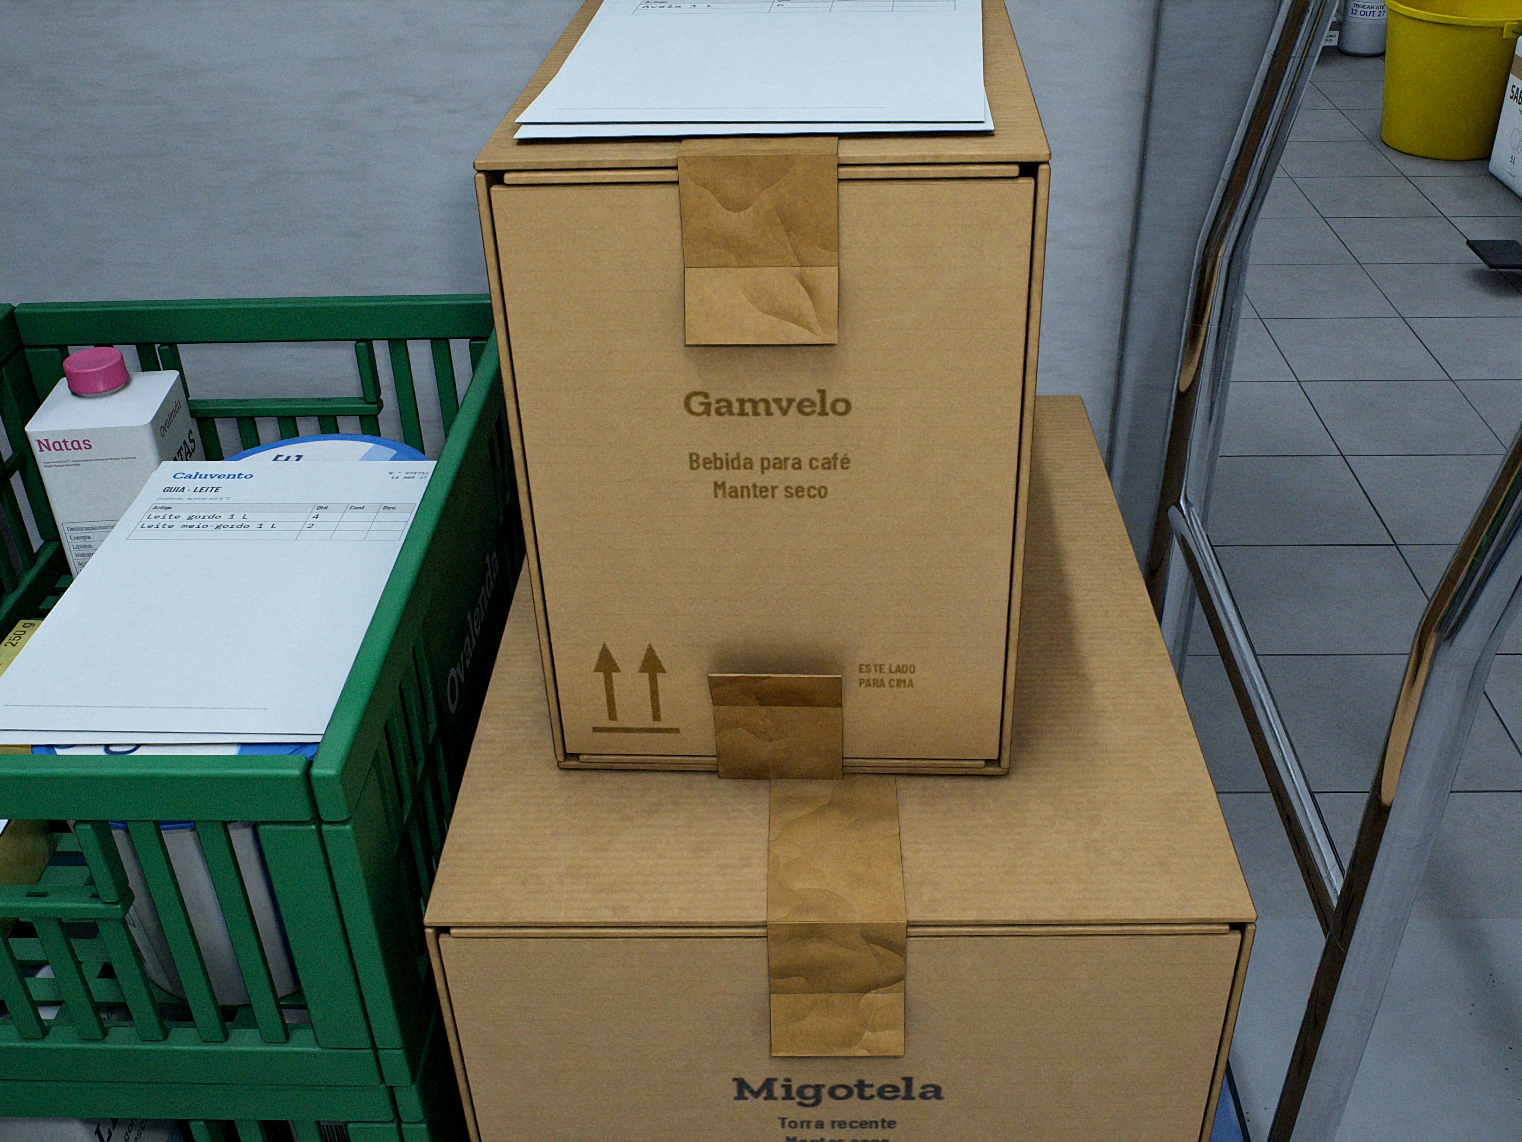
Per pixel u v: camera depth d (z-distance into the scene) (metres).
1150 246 0.879
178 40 0.854
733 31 0.573
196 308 0.829
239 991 0.607
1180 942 0.525
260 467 0.744
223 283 0.935
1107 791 0.575
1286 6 0.702
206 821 0.513
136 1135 0.712
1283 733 0.672
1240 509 1.707
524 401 0.505
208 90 0.869
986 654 0.549
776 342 0.475
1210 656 1.479
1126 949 0.528
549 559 0.539
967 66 0.520
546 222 0.470
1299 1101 0.602
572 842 0.561
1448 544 1.635
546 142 0.474
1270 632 1.509
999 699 0.559
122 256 0.927
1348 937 0.552
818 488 0.516
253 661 0.610
